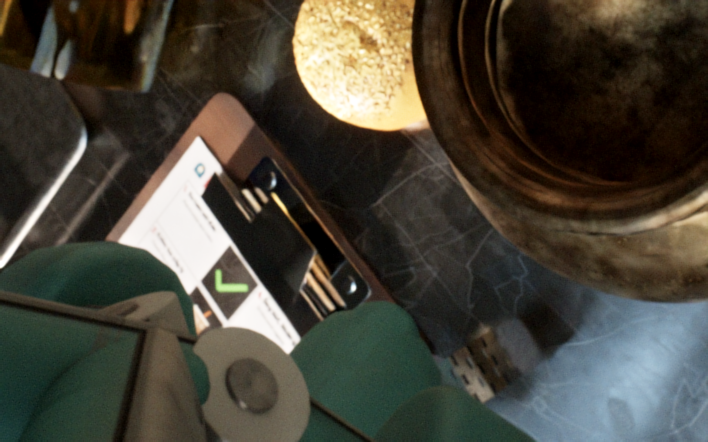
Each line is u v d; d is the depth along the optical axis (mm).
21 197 497
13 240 476
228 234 417
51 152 488
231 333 87
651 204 214
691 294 253
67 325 77
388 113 366
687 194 210
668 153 322
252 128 425
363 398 119
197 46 449
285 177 412
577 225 222
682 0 330
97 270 108
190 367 81
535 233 269
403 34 357
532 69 335
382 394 121
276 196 414
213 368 83
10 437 70
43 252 116
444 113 242
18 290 107
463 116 242
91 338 77
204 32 448
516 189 231
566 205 225
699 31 327
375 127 378
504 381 306
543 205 227
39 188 490
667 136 325
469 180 237
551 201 227
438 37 247
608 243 254
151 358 73
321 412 88
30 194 494
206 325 427
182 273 437
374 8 361
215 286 427
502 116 260
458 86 246
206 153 436
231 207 414
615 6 338
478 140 240
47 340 74
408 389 124
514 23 334
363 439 88
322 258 399
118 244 112
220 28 443
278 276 399
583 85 336
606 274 260
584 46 339
